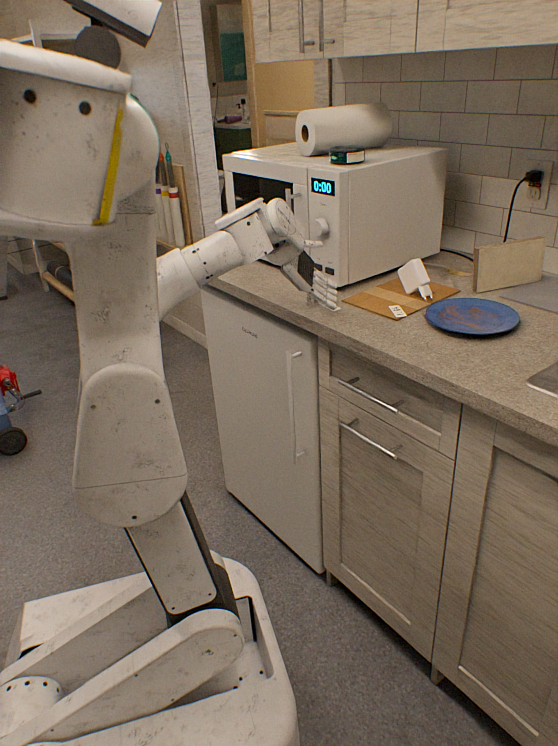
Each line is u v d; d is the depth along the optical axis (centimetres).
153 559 92.9
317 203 134.8
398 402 113.1
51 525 203.2
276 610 166.2
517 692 117.5
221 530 196.1
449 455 108.8
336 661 151.1
